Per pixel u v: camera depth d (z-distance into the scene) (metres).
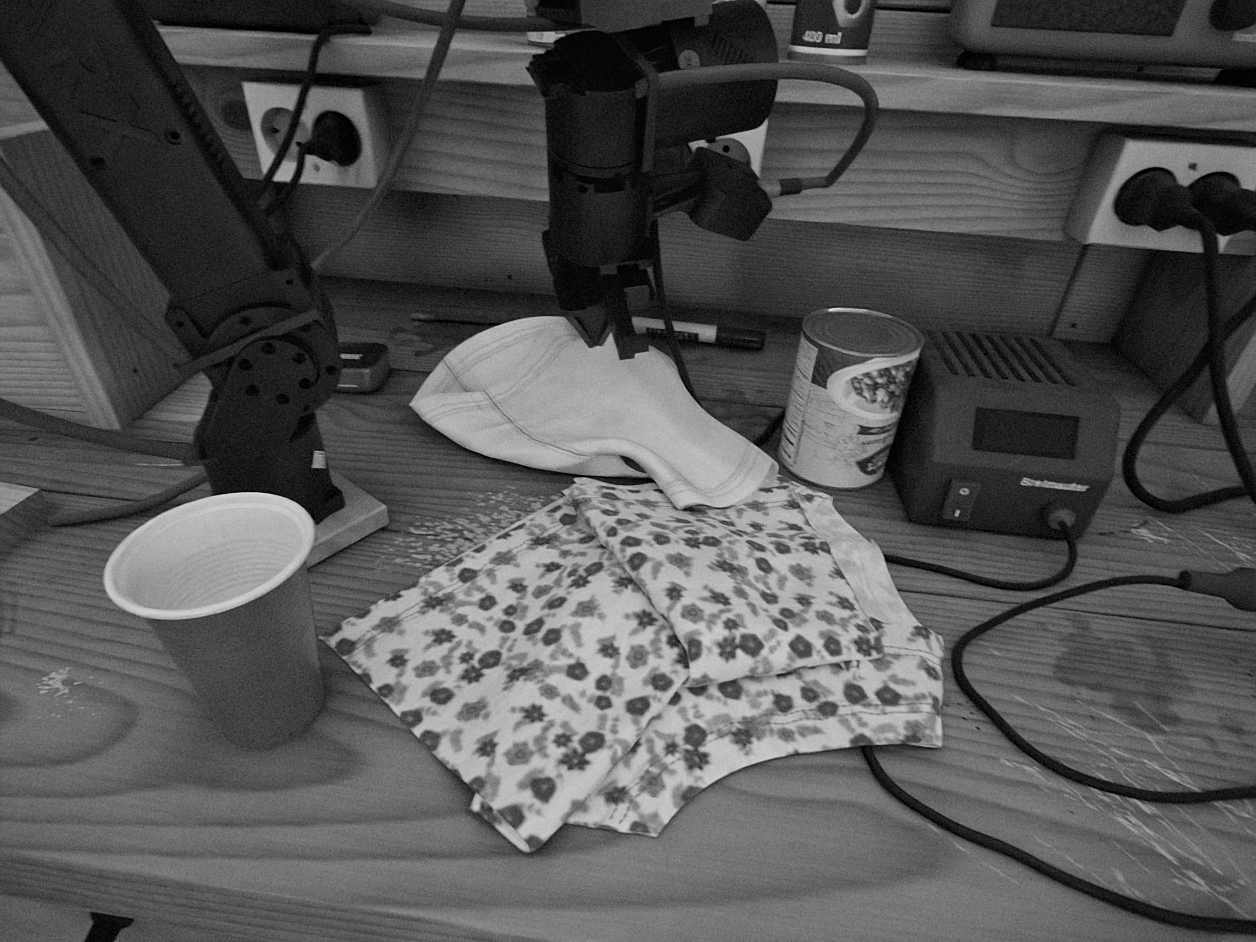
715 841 0.277
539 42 0.518
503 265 0.754
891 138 0.529
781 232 0.699
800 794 0.295
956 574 0.410
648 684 0.324
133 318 0.297
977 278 0.700
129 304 0.295
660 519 0.412
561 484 0.472
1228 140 0.493
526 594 0.381
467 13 0.627
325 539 0.394
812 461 0.475
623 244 0.405
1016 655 0.364
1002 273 0.694
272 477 0.369
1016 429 0.417
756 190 0.421
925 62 0.573
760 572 0.378
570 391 0.510
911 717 0.320
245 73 0.560
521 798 0.274
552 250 0.426
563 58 0.341
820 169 0.547
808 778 0.301
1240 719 0.337
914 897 0.263
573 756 0.290
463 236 0.741
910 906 0.260
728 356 0.652
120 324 0.457
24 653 0.338
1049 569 0.422
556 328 0.506
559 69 0.346
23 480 0.450
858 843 0.279
